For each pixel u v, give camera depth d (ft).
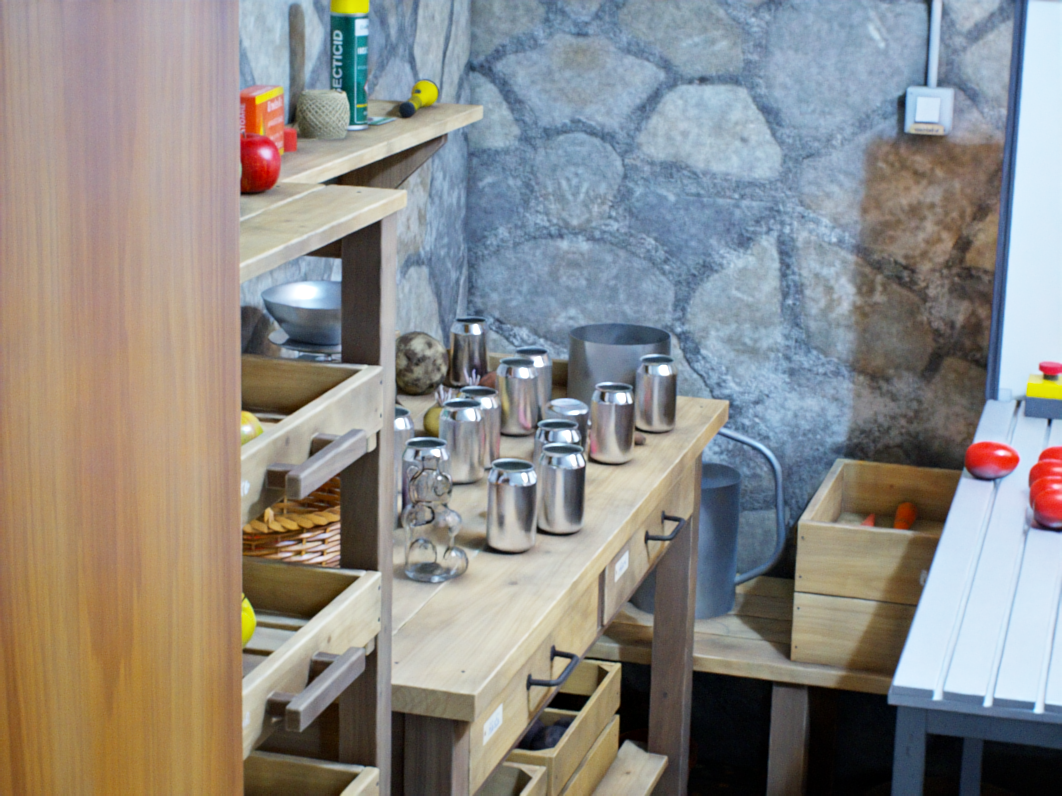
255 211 7.269
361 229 7.623
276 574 7.939
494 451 11.172
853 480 13.954
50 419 2.914
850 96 13.601
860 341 13.926
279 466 6.779
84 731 3.092
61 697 3.016
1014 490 10.315
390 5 12.722
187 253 3.270
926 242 13.669
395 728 8.671
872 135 13.620
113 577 3.135
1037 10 11.449
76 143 2.912
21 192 2.786
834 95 13.626
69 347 2.946
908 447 14.006
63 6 2.843
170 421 3.268
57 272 2.895
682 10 13.762
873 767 14.538
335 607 7.518
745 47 13.718
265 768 8.131
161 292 3.198
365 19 11.134
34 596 2.917
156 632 3.288
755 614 13.672
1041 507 9.700
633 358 12.045
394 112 11.933
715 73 13.806
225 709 3.564
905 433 13.990
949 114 13.325
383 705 8.075
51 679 2.984
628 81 13.953
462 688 8.416
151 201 3.140
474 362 12.669
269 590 7.962
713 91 13.831
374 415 7.657
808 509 12.952
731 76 13.786
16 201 2.776
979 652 8.293
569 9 13.971
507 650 8.808
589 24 13.958
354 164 10.497
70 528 2.997
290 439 6.941
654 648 12.789
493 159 14.329
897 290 13.793
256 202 7.432
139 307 3.135
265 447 6.753
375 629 7.873
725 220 13.988
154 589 3.268
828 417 14.094
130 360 3.123
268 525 8.709
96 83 2.949
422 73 13.358
